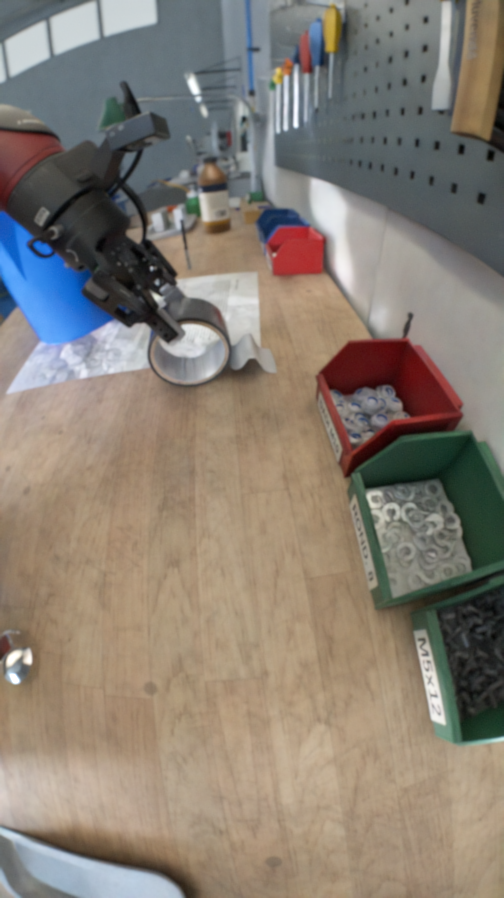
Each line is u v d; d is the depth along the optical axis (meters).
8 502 0.267
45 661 0.180
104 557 0.236
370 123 0.221
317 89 0.264
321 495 0.266
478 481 0.202
